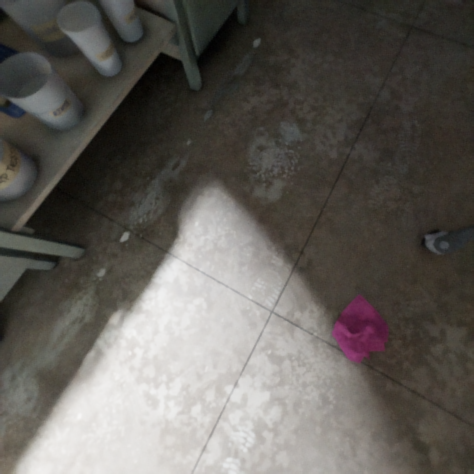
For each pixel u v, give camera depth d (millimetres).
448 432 751
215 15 933
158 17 822
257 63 1128
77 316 860
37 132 717
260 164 995
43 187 671
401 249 896
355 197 951
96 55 689
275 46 1151
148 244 921
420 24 1164
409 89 1073
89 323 854
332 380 793
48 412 788
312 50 1140
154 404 786
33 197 664
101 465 749
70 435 770
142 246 920
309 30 1171
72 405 791
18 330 853
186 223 939
